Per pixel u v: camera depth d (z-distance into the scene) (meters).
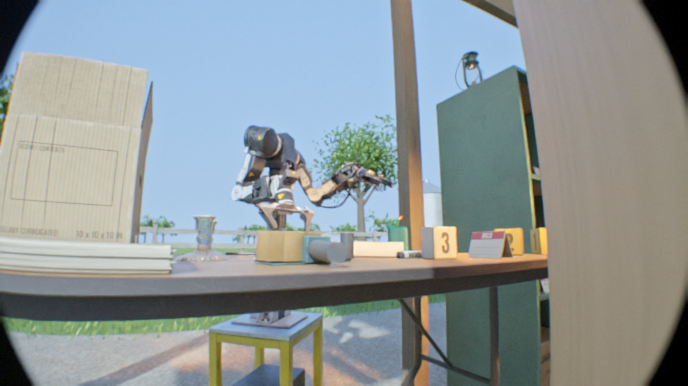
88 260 0.273
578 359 0.193
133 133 0.590
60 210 0.509
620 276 0.111
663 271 0.072
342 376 1.780
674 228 0.065
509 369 1.127
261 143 1.121
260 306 0.375
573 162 0.190
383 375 1.787
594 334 0.152
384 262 0.554
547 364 1.207
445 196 1.500
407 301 1.457
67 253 0.265
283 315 1.232
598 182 0.137
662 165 0.071
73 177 0.527
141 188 0.742
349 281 0.366
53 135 0.515
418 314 1.066
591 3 0.106
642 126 0.081
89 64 0.545
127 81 0.583
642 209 0.088
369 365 1.951
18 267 0.240
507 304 1.170
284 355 1.003
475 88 1.380
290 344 1.015
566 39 0.162
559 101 0.214
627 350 0.099
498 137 1.263
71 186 0.523
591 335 0.159
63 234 0.507
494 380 0.780
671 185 0.066
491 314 0.812
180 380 1.636
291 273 0.336
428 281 0.507
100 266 0.278
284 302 0.390
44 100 0.507
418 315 1.066
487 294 1.255
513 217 1.182
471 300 1.322
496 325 0.802
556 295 0.312
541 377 1.177
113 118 0.572
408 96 1.585
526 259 0.581
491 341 0.802
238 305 0.363
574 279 0.211
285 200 0.947
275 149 1.206
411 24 1.679
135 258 0.294
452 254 0.670
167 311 0.326
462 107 1.442
